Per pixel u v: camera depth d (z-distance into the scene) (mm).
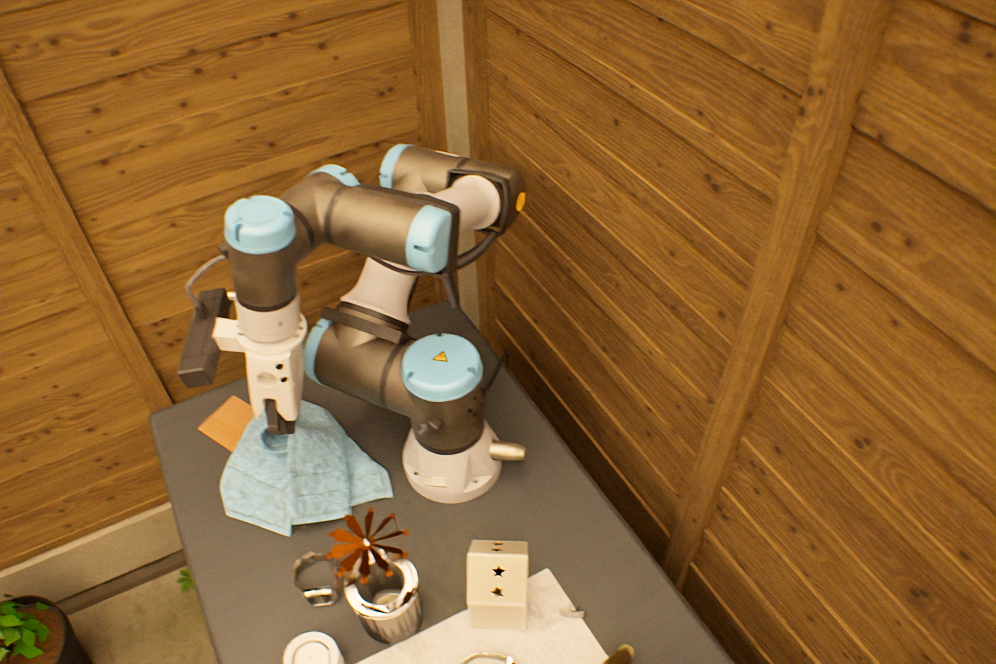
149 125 915
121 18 813
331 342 853
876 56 475
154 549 1446
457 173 854
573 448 1292
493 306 1369
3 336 997
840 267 583
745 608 942
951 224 475
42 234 932
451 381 789
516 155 1043
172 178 979
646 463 1043
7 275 943
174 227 1031
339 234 692
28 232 920
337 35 965
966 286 481
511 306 1291
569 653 779
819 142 531
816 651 822
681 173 728
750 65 580
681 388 880
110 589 1433
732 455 826
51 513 1260
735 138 639
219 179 1016
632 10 694
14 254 927
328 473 904
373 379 833
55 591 1378
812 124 530
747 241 677
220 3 860
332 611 820
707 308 776
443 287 1366
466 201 769
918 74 452
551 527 892
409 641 793
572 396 1209
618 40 734
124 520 1368
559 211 1001
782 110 575
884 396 584
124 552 1406
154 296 1088
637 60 719
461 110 1096
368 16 968
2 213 886
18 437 1121
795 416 702
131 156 929
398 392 824
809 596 787
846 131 517
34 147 842
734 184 663
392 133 1110
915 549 616
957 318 492
